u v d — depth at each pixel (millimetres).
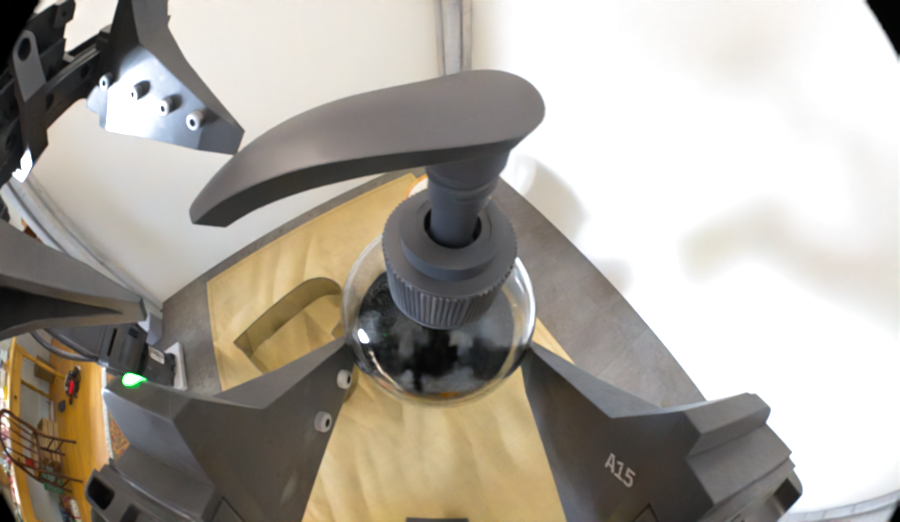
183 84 53
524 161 425
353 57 328
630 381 316
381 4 283
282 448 59
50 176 121
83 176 172
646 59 183
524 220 450
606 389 70
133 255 304
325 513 250
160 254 342
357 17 284
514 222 448
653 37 163
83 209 195
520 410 309
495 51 335
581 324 359
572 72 262
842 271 95
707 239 223
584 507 61
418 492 266
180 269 386
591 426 64
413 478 274
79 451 762
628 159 267
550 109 322
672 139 209
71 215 180
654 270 305
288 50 271
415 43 356
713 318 248
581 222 385
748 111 130
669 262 280
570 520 66
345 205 482
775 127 115
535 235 434
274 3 212
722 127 158
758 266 179
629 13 164
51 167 117
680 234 251
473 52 372
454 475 275
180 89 54
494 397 318
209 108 61
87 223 210
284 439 60
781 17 55
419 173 516
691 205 225
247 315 380
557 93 298
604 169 303
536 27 258
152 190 273
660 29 152
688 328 288
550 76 290
